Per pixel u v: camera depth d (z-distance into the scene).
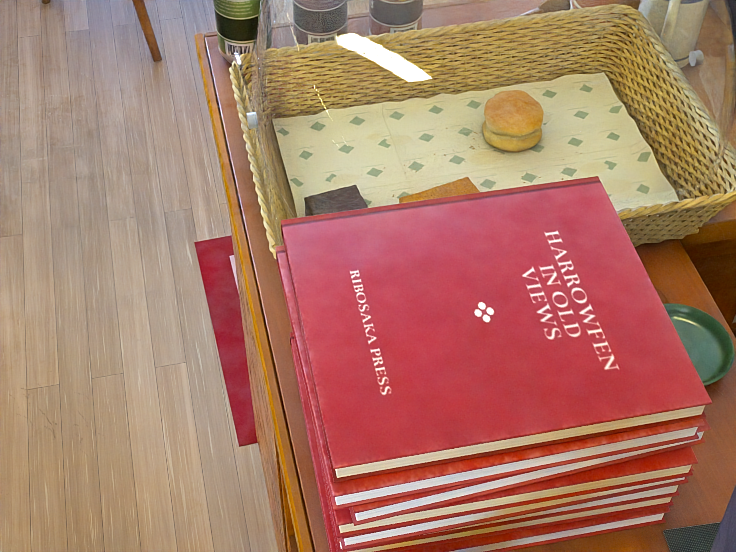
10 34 2.961
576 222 0.924
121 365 2.222
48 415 2.139
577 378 0.816
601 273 0.886
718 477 0.954
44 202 2.532
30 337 2.268
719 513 0.930
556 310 0.860
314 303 0.862
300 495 0.939
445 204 0.937
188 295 2.348
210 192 2.560
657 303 0.865
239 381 2.190
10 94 2.792
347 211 0.931
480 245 0.906
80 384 2.189
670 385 0.812
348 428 0.784
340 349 0.832
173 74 2.853
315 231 0.914
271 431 1.398
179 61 2.889
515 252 0.901
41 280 2.373
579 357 0.829
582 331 0.846
